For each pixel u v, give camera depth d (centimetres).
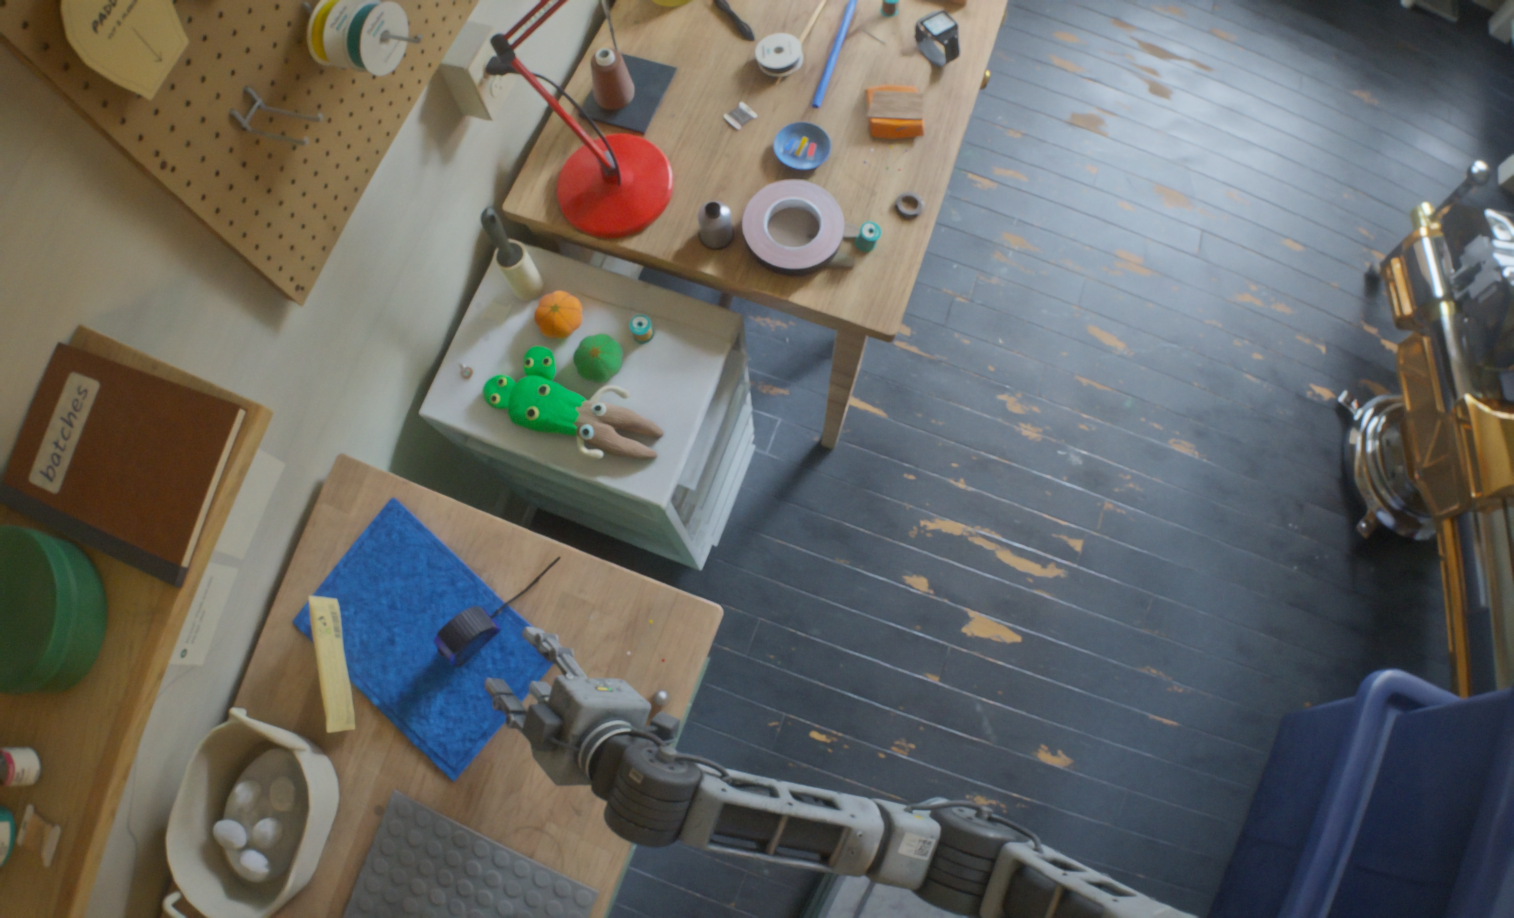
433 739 101.1
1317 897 128.1
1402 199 206.1
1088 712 179.1
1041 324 200.9
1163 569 185.7
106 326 68.8
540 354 126.2
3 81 49.9
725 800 73.8
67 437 61.6
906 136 129.2
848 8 135.3
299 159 83.4
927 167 128.4
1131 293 201.9
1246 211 206.4
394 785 100.3
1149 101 215.4
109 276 67.3
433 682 102.8
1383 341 196.3
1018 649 183.2
